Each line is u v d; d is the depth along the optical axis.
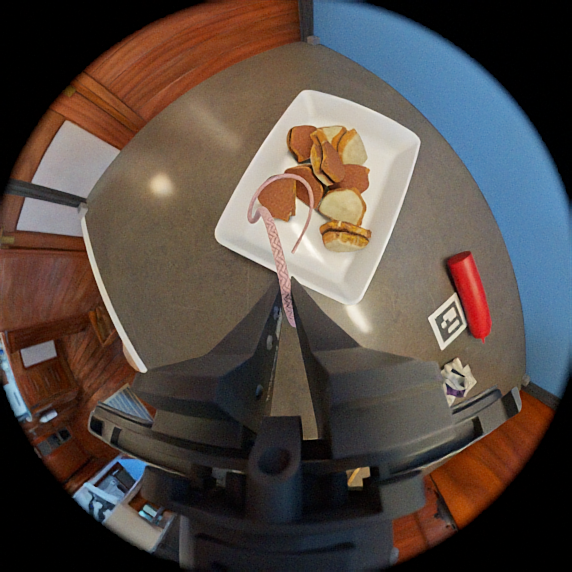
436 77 0.149
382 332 0.318
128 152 0.342
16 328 0.416
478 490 0.149
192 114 0.318
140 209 0.346
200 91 0.311
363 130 0.267
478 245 0.282
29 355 0.847
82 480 0.875
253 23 0.226
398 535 0.695
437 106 0.213
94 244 0.370
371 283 0.314
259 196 0.283
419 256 0.302
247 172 0.255
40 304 0.591
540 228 0.144
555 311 0.144
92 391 1.407
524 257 0.220
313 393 0.069
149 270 0.353
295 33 0.314
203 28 0.184
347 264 0.306
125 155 0.343
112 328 1.147
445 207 0.286
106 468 0.988
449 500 0.196
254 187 0.281
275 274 0.329
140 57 0.176
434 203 0.289
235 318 0.341
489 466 0.190
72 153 0.296
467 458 0.285
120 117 0.335
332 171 0.218
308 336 0.064
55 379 1.136
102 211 0.361
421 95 0.222
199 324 0.349
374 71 0.256
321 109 0.260
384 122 0.229
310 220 0.308
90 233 0.370
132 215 0.350
